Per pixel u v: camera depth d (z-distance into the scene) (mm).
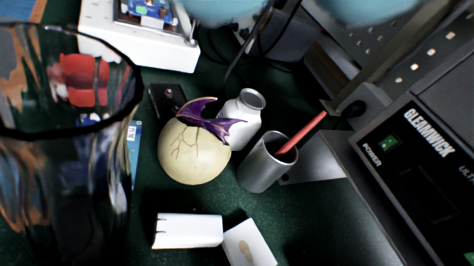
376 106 457
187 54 415
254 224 297
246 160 325
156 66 416
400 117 239
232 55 588
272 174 300
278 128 469
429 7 433
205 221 252
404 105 236
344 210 395
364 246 362
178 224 238
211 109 422
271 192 355
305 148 334
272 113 494
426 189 218
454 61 203
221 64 537
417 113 226
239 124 328
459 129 200
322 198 392
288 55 655
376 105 457
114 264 221
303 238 326
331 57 682
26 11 1491
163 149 253
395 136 241
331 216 374
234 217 303
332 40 811
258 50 602
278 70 641
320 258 317
